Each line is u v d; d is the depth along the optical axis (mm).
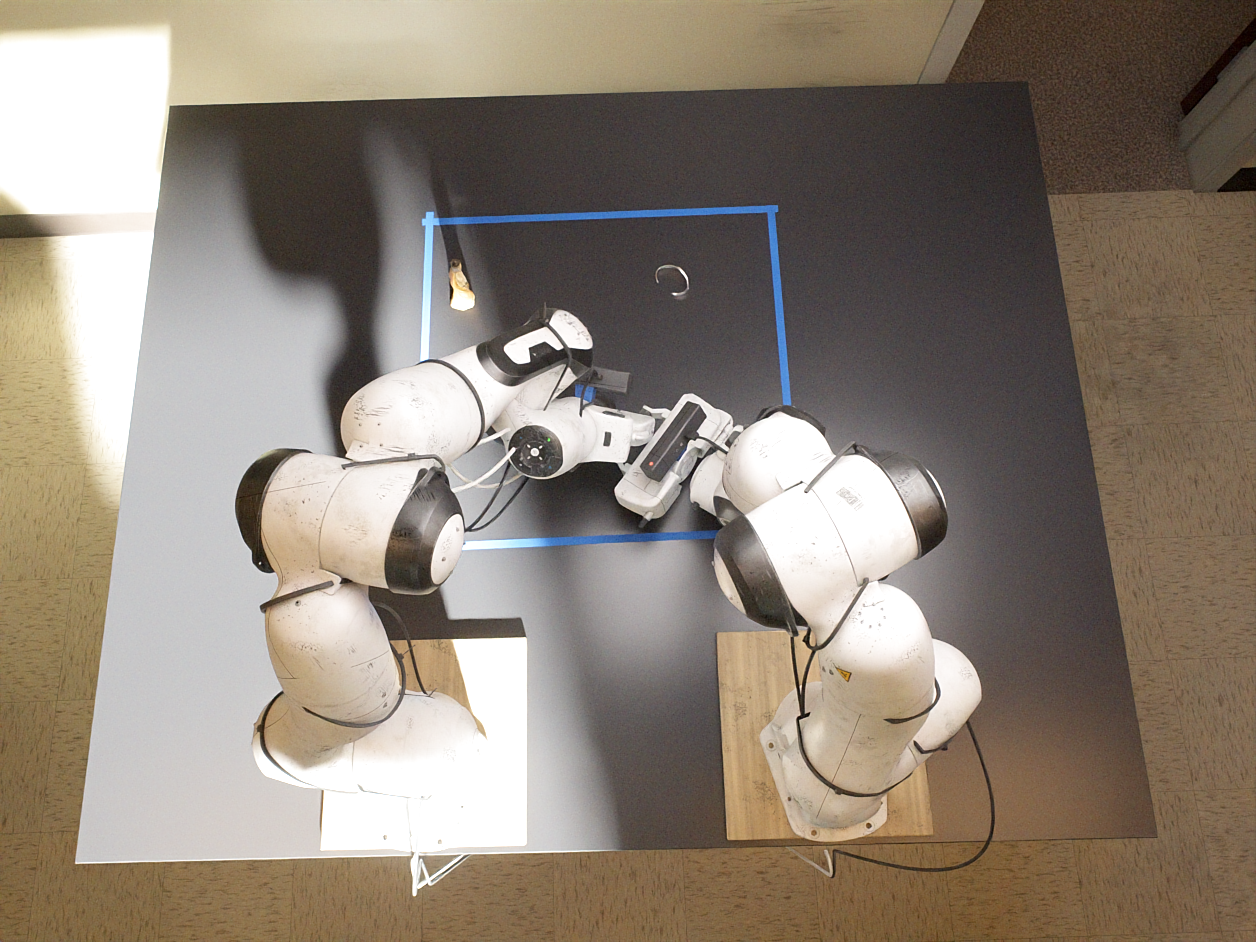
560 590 1474
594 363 1579
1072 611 1454
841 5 1944
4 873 2210
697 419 1349
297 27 1950
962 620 1453
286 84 2116
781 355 1578
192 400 1570
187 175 1689
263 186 1681
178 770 1406
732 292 1612
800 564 825
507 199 1667
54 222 2616
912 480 832
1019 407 1547
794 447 903
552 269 1628
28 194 2492
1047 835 1366
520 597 1471
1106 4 2850
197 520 1512
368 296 1618
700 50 2058
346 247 1645
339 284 1625
